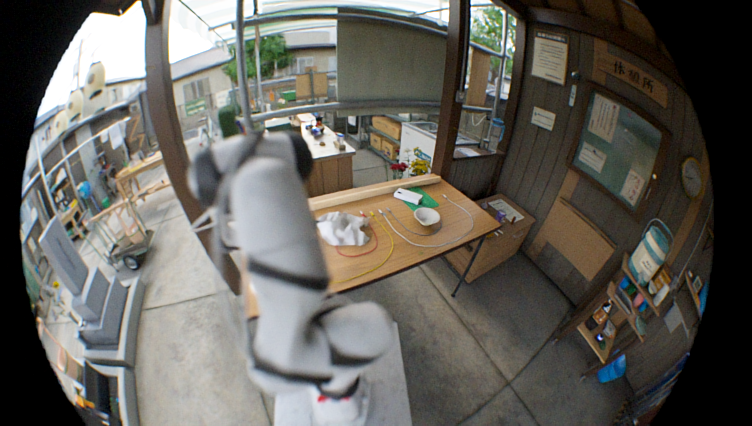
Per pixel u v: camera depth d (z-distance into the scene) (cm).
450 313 141.3
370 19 88.1
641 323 39.5
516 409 77.8
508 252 164.9
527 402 79.2
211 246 103.6
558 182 126.7
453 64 100.5
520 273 166.3
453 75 104.4
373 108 131.8
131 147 365.0
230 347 112.1
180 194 79.4
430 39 111.2
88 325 46.4
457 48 92.0
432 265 177.2
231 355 107.8
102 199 237.5
